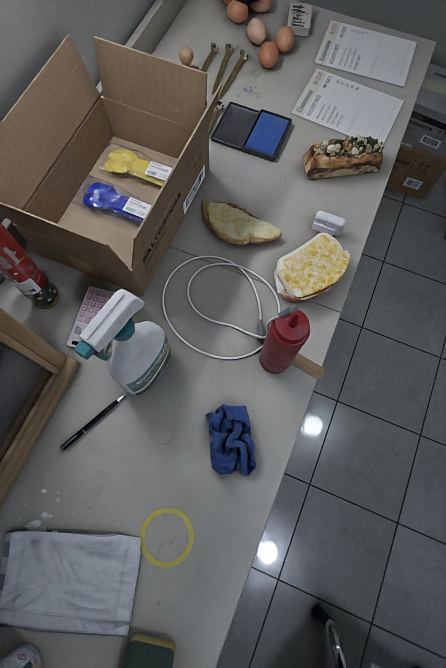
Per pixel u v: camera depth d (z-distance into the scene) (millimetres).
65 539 620
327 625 1299
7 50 613
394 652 1344
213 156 867
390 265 1798
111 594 602
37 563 613
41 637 591
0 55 605
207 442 680
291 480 1511
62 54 682
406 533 1458
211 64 950
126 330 502
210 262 789
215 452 659
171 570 620
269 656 1338
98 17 771
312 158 811
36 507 646
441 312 1729
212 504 650
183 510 647
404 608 1384
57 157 735
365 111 906
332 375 1638
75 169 796
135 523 640
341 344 1680
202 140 740
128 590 604
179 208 768
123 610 596
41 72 657
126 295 476
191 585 614
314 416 1586
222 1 1018
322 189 843
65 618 593
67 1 685
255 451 676
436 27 1524
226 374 717
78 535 620
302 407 700
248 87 929
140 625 597
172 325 745
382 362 1657
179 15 1001
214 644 591
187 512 646
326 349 733
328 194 839
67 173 777
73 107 733
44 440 679
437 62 1628
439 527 1465
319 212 772
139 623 598
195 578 617
